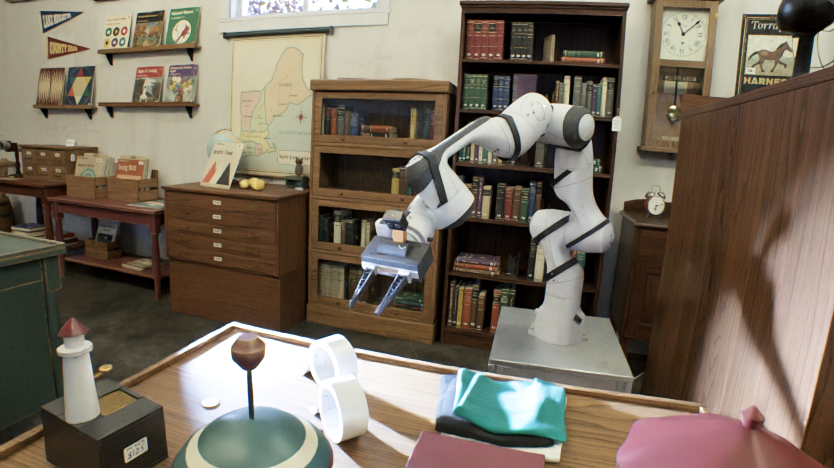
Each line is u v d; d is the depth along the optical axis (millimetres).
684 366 1160
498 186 2612
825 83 645
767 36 2319
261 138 3260
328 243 2903
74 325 500
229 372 819
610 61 2569
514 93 2556
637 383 2373
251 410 461
